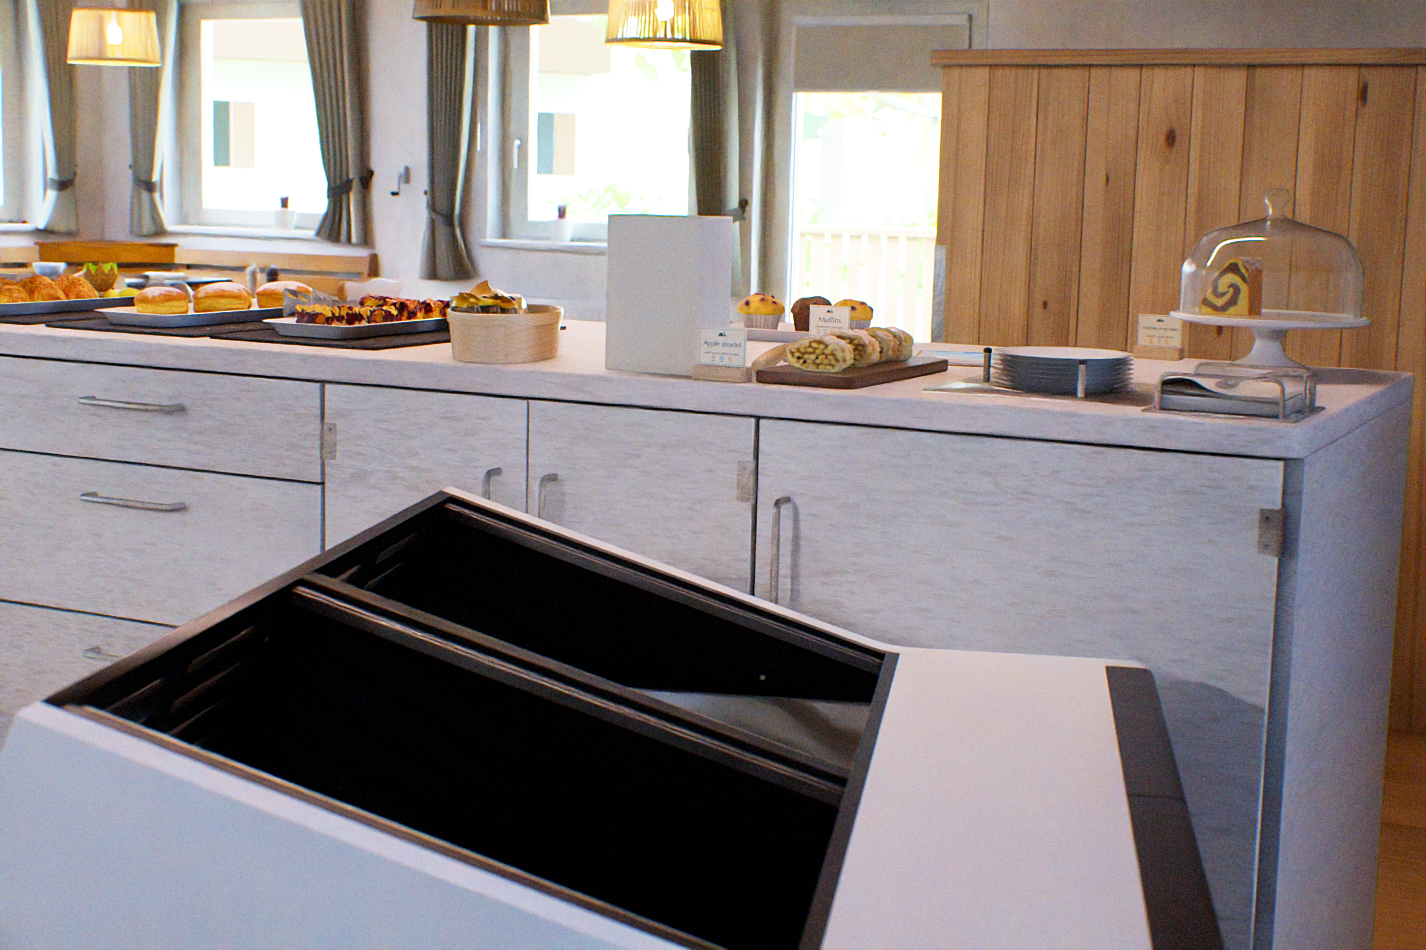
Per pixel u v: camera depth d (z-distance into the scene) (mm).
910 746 2096
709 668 2529
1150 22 8712
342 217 10626
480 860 1525
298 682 2041
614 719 1970
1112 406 2655
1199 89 5200
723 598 2514
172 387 3253
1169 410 2587
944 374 3036
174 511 3281
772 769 1953
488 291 3226
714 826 1997
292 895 1472
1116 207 5329
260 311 3633
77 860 1493
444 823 2038
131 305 3888
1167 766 2047
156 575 3313
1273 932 2586
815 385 2801
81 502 3366
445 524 2554
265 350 3163
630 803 2006
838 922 1595
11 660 3477
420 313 3536
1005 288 5487
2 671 3489
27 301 3674
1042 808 1899
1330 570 2728
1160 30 8697
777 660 2514
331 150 10533
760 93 9592
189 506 3266
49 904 1501
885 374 2875
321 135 10557
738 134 9621
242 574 3234
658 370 2944
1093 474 2602
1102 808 1904
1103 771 2024
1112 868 1737
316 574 2050
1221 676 2559
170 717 1815
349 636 2026
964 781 1978
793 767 1977
